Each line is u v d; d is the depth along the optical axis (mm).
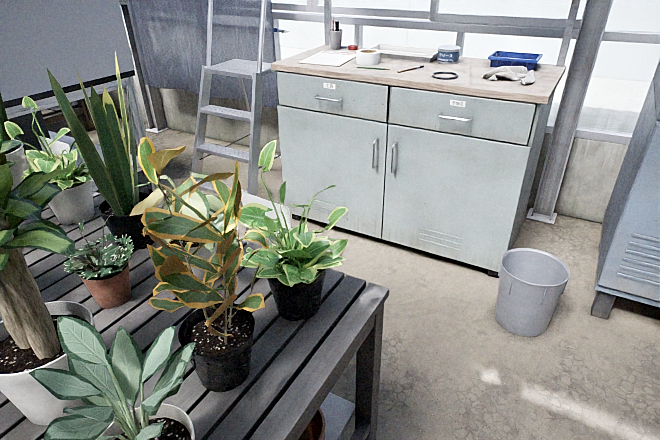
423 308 1957
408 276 2144
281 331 879
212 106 2469
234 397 754
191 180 705
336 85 2029
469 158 1883
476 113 1786
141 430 528
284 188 885
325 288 986
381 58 2206
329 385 828
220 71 2334
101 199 1342
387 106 1962
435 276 2142
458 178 1946
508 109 1723
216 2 2871
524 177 1826
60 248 576
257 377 798
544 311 1737
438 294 2033
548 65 2027
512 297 1751
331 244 857
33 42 2080
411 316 1916
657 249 1639
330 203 2355
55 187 659
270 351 837
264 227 823
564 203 2561
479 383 1626
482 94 1745
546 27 2260
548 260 1833
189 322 772
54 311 763
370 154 2104
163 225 630
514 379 1640
